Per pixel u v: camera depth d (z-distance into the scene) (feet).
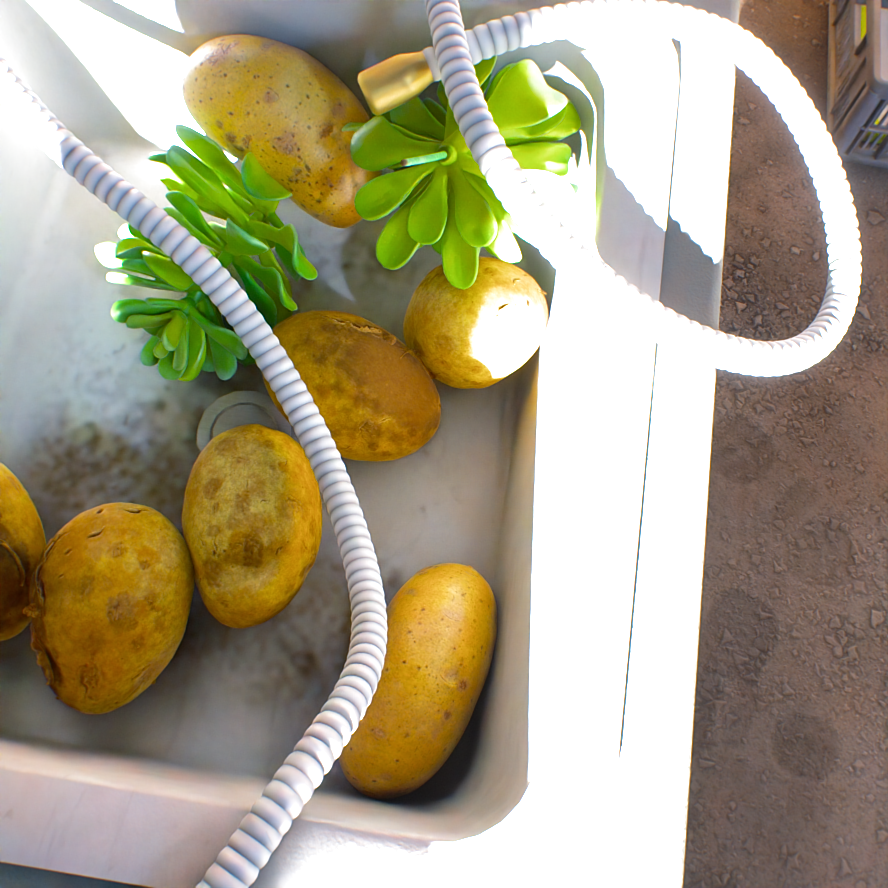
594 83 1.377
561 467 1.138
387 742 1.220
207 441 1.508
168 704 1.375
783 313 4.623
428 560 1.468
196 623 1.416
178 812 0.956
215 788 1.075
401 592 1.323
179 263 1.261
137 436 1.509
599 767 0.993
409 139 1.260
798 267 4.714
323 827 0.959
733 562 4.187
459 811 1.147
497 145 1.141
